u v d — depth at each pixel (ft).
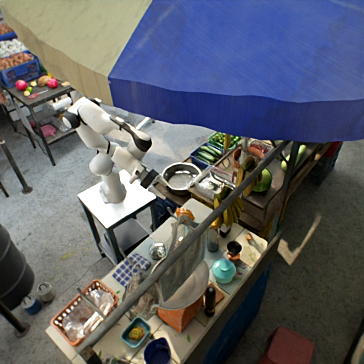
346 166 11.272
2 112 14.669
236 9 1.905
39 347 7.180
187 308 4.470
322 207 9.930
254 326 7.373
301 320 7.437
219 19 1.880
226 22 1.874
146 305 3.055
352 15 1.825
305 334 7.206
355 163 11.372
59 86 10.855
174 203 8.544
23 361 6.973
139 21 1.846
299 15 1.882
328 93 1.719
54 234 9.491
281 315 7.537
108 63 1.810
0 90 10.963
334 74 1.745
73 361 4.550
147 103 1.832
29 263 8.789
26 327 7.496
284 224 9.495
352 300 7.743
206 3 1.917
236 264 5.610
